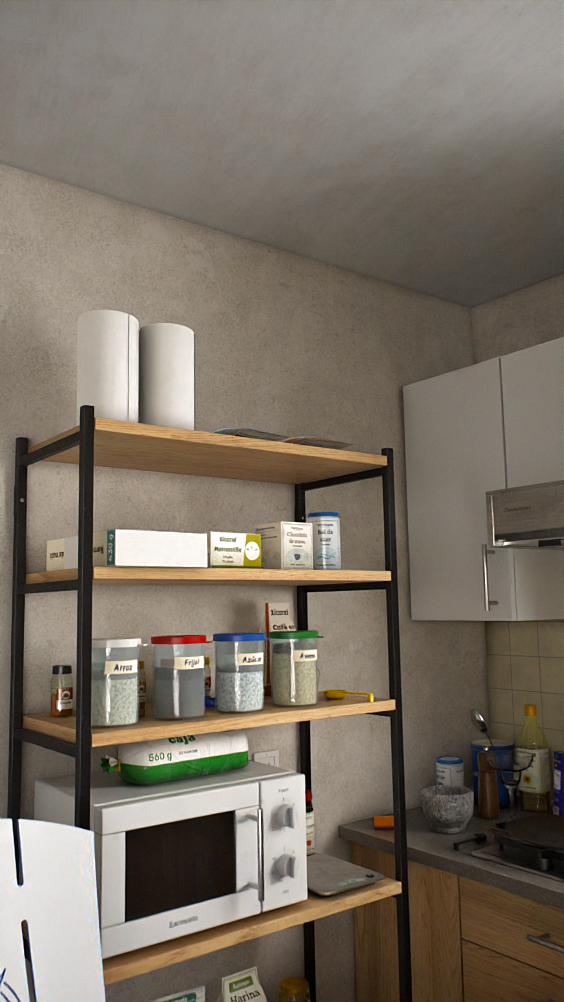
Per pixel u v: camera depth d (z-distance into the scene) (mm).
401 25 1355
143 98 1536
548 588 2152
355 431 2290
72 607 1739
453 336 2590
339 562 1856
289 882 1594
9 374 1711
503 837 1847
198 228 2043
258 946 1921
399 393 2413
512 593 2063
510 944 1715
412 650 2330
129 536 1425
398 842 1768
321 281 2274
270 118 1606
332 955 2047
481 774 2154
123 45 1391
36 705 1670
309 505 2161
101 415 1522
